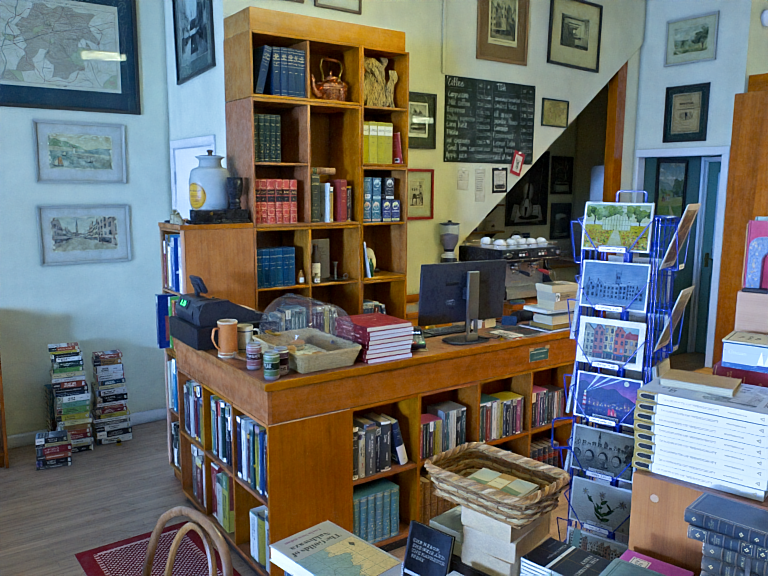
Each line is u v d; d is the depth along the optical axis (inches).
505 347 139.97
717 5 225.08
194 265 146.37
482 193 211.64
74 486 158.54
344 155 172.03
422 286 134.70
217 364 125.30
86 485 159.10
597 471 77.22
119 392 185.49
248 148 152.00
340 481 120.98
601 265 74.82
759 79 210.33
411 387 127.69
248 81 149.21
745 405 54.81
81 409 178.49
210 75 167.07
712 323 234.79
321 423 117.08
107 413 184.46
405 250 178.60
